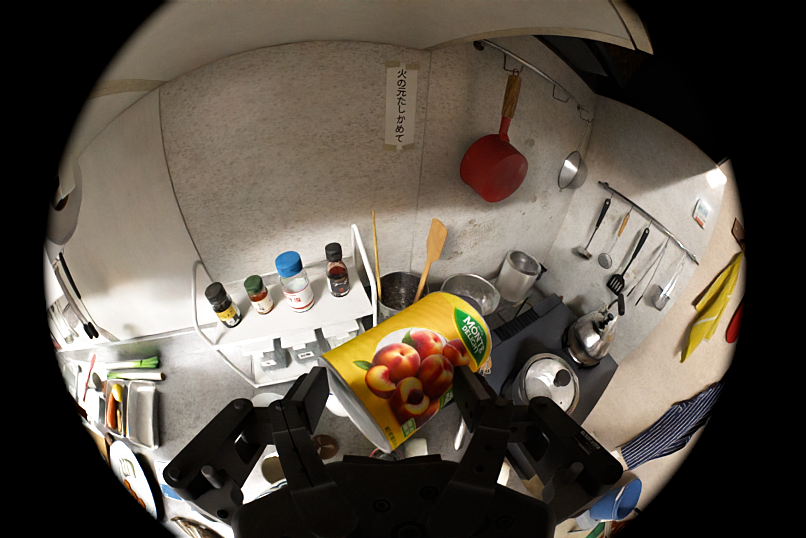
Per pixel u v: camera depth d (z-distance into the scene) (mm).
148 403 216
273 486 113
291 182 314
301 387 86
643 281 444
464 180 430
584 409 376
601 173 541
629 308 510
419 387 102
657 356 342
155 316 297
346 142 311
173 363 346
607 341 417
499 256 703
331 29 152
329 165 324
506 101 294
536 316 680
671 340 286
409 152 363
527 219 646
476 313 145
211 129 199
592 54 178
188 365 361
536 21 72
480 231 578
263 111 225
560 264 844
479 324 140
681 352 218
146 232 212
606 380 428
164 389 277
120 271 195
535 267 614
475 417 78
